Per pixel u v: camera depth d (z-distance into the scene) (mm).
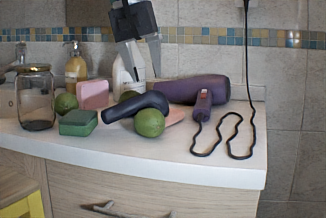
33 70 657
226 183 514
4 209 402
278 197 970
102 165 587
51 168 653
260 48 936
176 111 762
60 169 645
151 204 586
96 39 1107
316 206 927
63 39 1151
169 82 939
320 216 925
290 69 913
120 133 688
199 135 672
